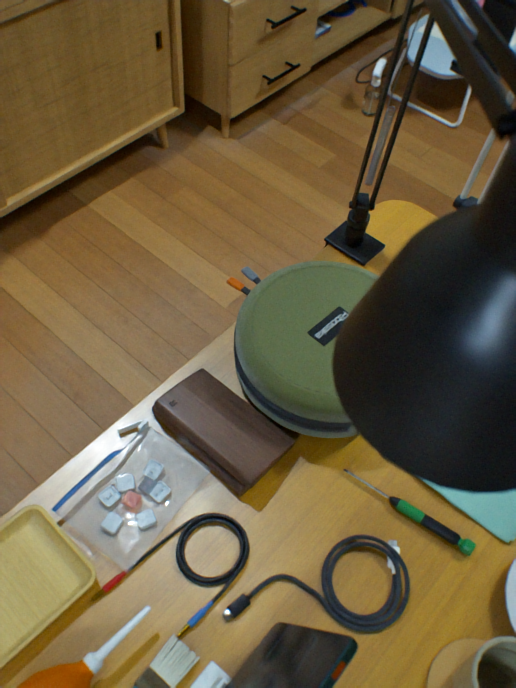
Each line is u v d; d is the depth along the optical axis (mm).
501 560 601
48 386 1514
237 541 599
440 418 299
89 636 544
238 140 2100
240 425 641
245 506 619
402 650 550
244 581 578
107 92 1713
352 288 697
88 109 1697
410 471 327
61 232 1813
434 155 2106
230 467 610
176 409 642
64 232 1814
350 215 797
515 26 505
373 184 2004
